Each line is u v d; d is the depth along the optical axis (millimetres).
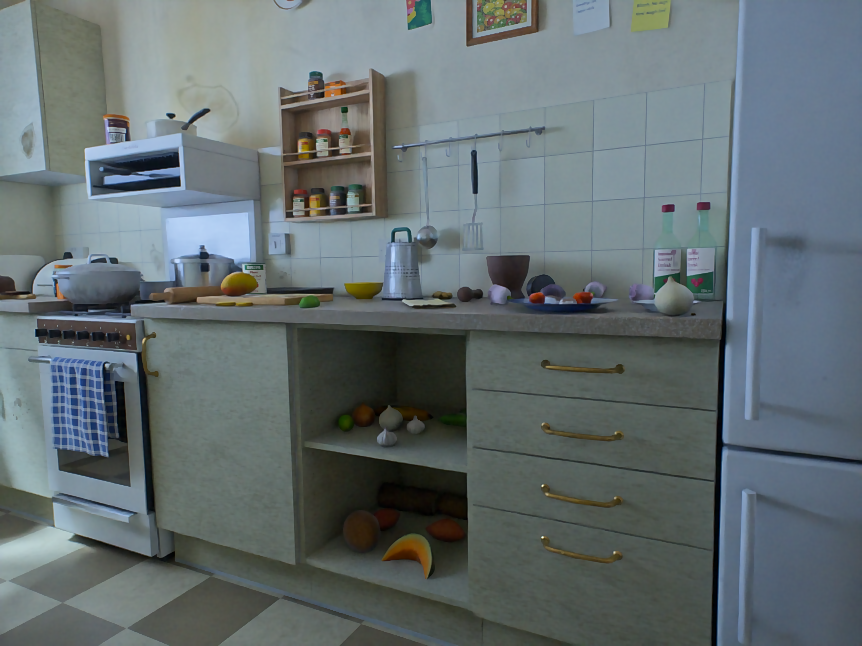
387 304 1666
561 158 1788
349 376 1856
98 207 2828
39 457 2232
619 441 1222
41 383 2134
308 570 1746
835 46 970
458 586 1527
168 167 2325
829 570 1046
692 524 1172
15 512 2465
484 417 1360
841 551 1035
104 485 2019
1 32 2545
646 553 1219
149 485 1952
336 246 2208
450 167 1961
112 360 1934
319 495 1737
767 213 1036
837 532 1035
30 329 2178
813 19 981
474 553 1407
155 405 1896
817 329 1018
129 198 2238
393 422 1730
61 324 2051
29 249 2902
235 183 2228
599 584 1272
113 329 1923
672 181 1652
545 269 1844
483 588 1405
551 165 1804
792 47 997
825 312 1011
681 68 1621
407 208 2051
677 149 1639
